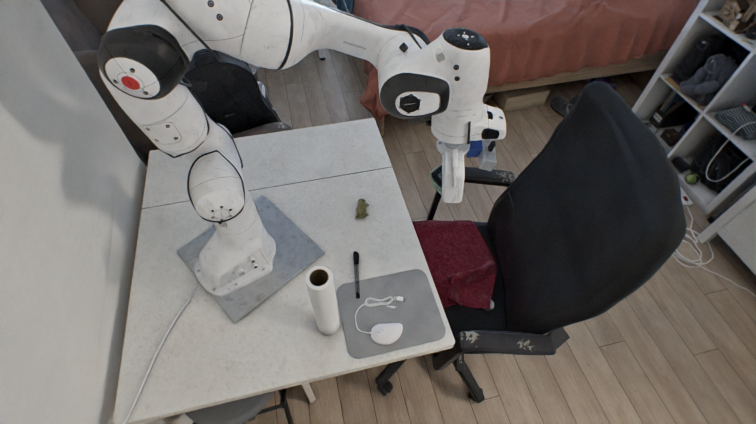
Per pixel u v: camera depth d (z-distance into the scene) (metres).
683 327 1.811
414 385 1.650
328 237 1.195
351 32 0.676
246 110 1.700
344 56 3.086
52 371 0.789
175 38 0.557
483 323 1.296
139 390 0.929
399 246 1.179
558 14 2.249
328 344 1.004
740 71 1.912
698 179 2.248
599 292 0.926
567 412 1.595
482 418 1.578
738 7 1.905
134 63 0.536
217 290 1.069
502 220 1.363
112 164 1.192
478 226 1.515
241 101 1.651
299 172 1.351
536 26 2.212
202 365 0.970
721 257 2.035
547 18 2.227
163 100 0.679
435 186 0.899
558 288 1.035
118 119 1.426
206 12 0.532
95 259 1.011
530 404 1.611
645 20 2.321
